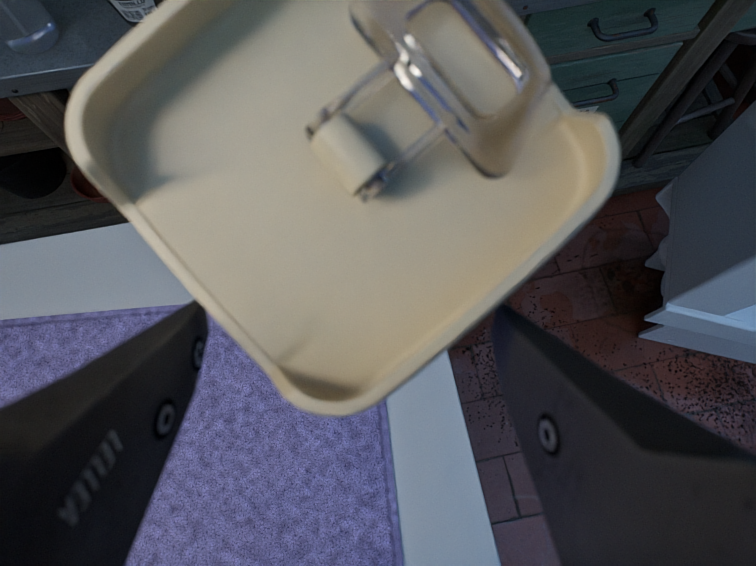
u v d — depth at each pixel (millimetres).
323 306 117
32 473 68
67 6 650
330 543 474
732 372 1386
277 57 116
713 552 62
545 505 103
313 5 116
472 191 118
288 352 115
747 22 870
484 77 117
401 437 509
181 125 116
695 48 895
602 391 89
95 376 87
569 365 97
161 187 115
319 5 116
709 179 1004
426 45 117
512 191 118
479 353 1395
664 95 1014
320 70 117
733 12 829
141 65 107
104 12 648
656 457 71
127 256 570
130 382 89
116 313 544
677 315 1077
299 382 116
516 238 118
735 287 911
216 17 114
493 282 117
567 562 96
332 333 117
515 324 114
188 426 507
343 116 106
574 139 117
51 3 652
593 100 919
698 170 1059
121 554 92
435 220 117
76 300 553
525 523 1261
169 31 103
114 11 649
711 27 851
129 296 555
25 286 557
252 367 526
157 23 98
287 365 116
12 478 65
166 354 101
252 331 114
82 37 635
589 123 104
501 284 100
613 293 1456
